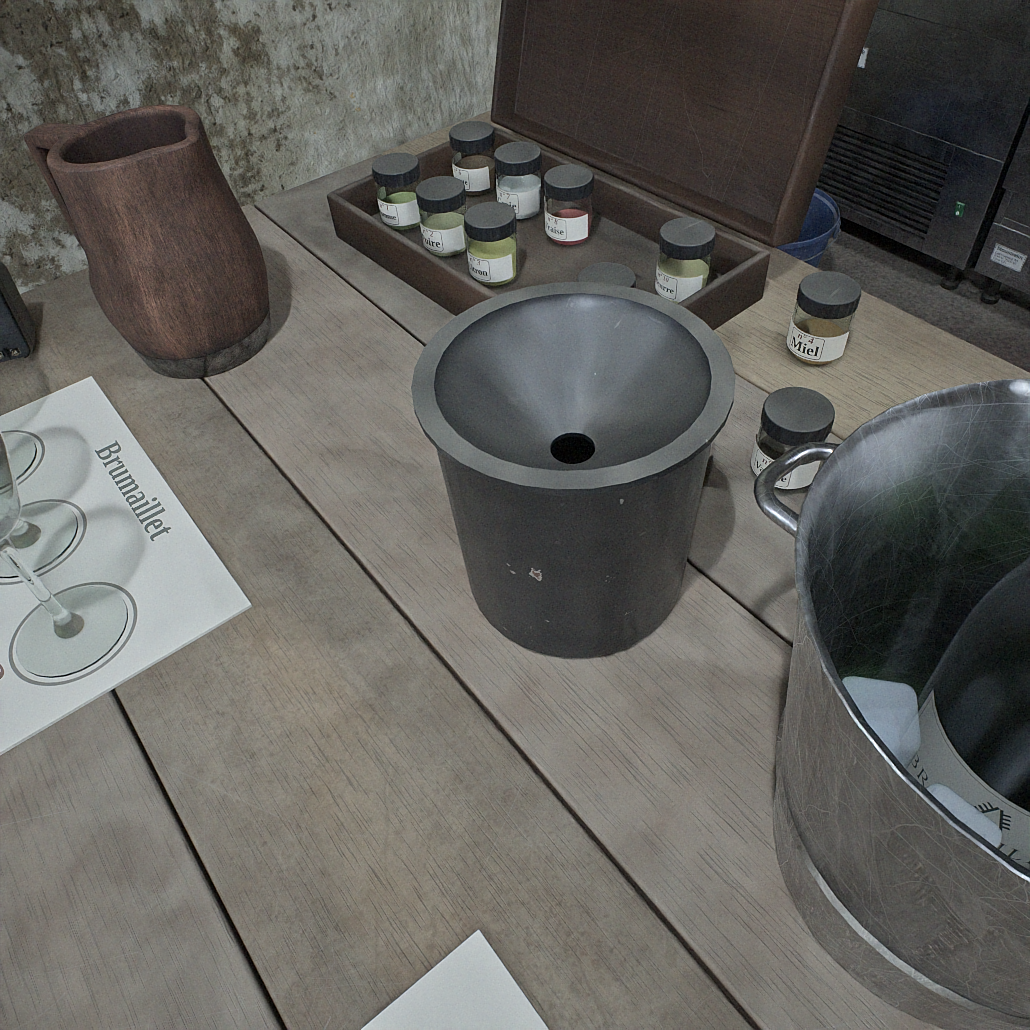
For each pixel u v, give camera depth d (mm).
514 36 813
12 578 539
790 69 634
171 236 581
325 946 383
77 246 1163
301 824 422
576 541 388
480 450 369
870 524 335
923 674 421
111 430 632
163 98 1125
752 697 454
